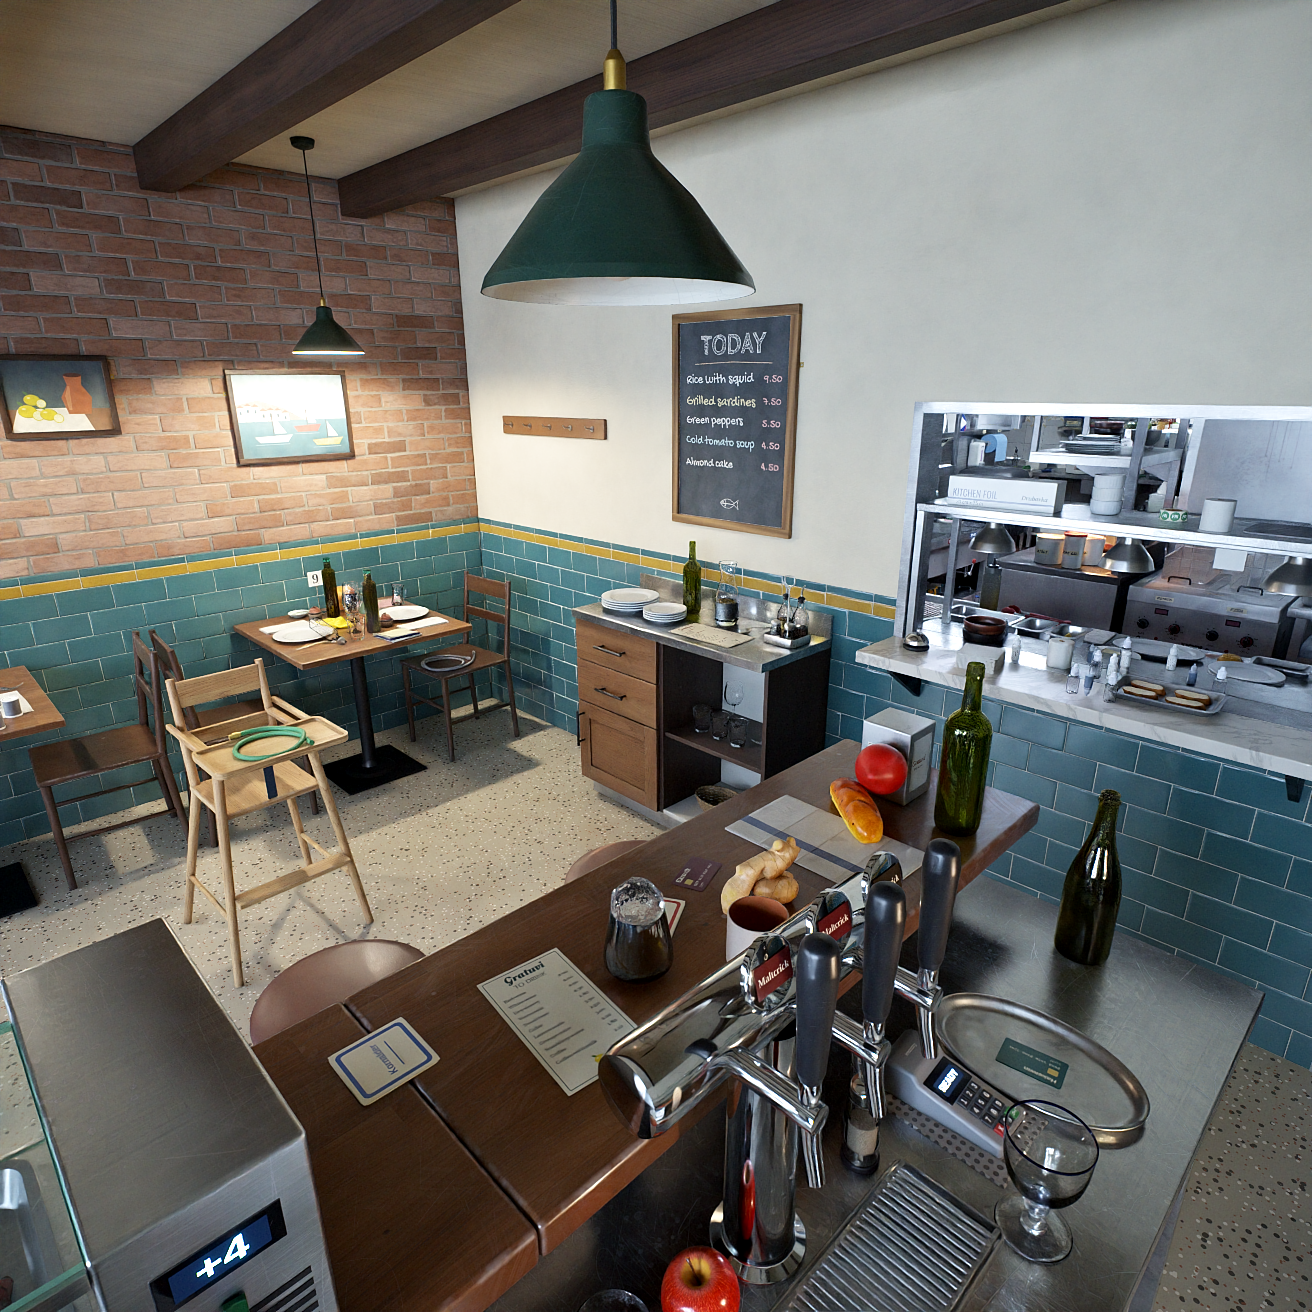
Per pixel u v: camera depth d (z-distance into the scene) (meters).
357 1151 0.824
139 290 3.294
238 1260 0.542
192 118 2.689
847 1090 1.110
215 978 2.640
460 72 2.453
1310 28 1.783
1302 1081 2.223
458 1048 0.951
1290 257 1.894
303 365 3.795
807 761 1.665
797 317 2.838
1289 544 2.025
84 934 2.856
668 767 3.390
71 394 3.210
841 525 2.930
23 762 3.385
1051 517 2.415
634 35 2.201
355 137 3.088
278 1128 0.560
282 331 3.699
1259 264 1.937
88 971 0.711
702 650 2.986
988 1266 0.871
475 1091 0.893
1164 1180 0.982
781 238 2.835
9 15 2.052
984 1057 1.160
